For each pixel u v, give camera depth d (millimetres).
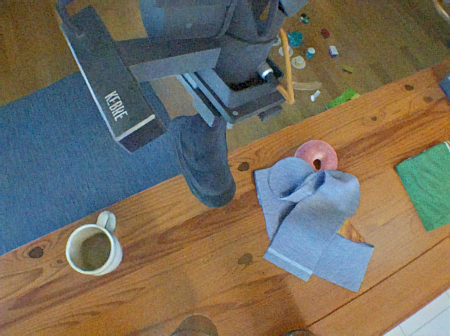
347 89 1709
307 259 591
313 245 591
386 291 581
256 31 234
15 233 1420
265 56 268
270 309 567
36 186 1497
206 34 222
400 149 679
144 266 585
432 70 758
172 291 572
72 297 561
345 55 1817
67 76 1701
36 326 541
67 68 1731
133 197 626
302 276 583
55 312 551
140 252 593
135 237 602
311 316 564
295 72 1759
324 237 574
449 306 1374
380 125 697
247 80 283
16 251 583
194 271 585
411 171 650
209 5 195
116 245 527
